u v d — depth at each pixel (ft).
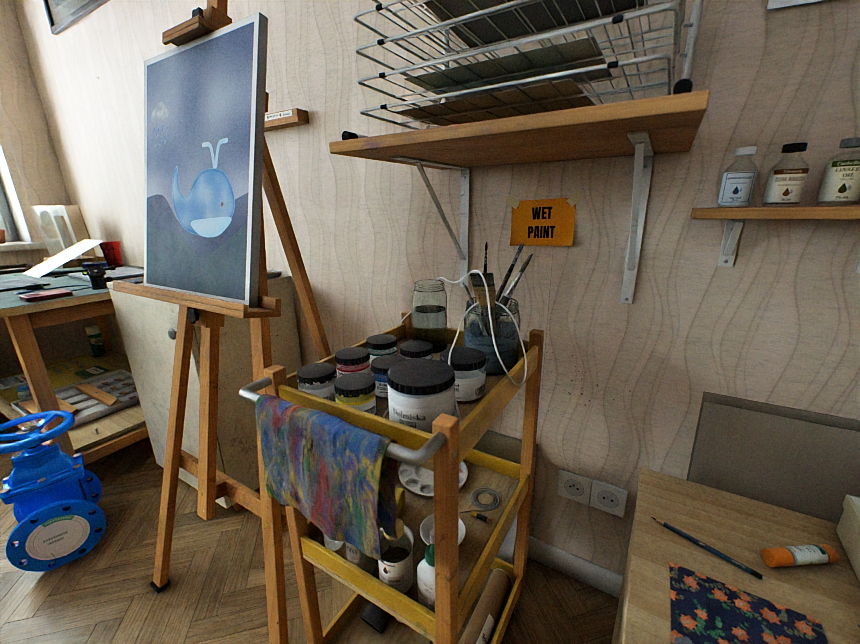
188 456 3.282
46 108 6.874
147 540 4.069
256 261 2.279
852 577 1.785
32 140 6.875
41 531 3.626
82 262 6.554
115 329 7.936
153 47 4.818
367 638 2.849
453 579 1.736
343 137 2.148
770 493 2.470
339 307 4.314
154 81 2.680
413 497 2.817
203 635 3.149
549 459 3.430
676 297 2.592
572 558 3.542
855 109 1.964
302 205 4.193
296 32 3.632
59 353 7.601
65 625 3.244
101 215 6.860
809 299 2.247
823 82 1.996
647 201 2.534
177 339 3.077
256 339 2.553
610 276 2.771
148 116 2.750
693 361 2.640
